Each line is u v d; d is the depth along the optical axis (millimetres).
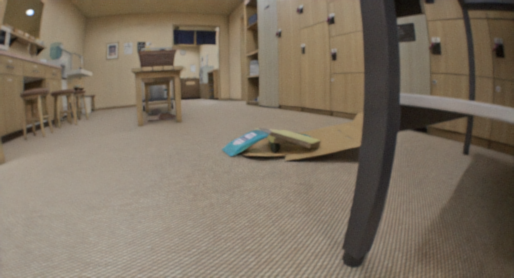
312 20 1891
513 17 309
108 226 318
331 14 1647
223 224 356
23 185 404
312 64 2014
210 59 7426
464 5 453
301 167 630
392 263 221
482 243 175
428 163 582
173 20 4816
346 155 730
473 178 405
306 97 2173
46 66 1720
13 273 129
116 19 4187
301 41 2108
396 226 301
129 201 418
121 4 3651
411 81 1108
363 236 215
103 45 4206
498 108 90
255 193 474
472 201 301
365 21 184
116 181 518
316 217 366
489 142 647
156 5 4140
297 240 306
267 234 326
